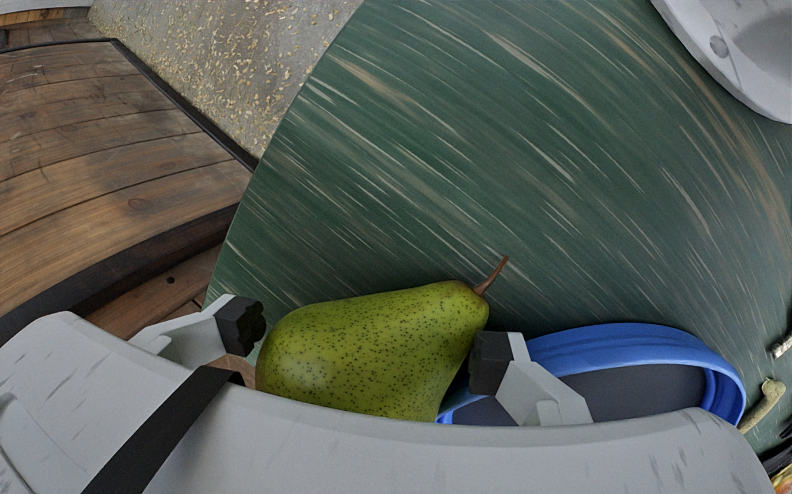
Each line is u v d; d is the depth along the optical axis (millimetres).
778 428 87
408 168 115
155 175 504
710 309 94
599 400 124
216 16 643
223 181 622
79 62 521
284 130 124
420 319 99
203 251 539
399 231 126
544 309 120
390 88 104
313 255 146
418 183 116
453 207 115
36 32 480
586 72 81
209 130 709
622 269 103
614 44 73
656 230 93
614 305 109
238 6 614
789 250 67
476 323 101
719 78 58
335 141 119
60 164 348
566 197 101
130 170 467
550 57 83
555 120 91
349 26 97
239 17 629
